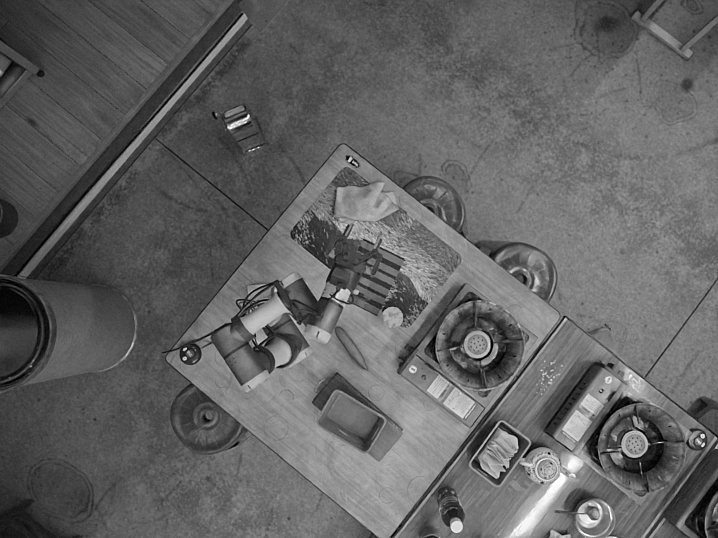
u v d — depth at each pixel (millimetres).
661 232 2515
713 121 2562
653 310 2482
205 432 1984
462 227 2080
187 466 2417
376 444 1623
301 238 1742
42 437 2427
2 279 1847
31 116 2293
